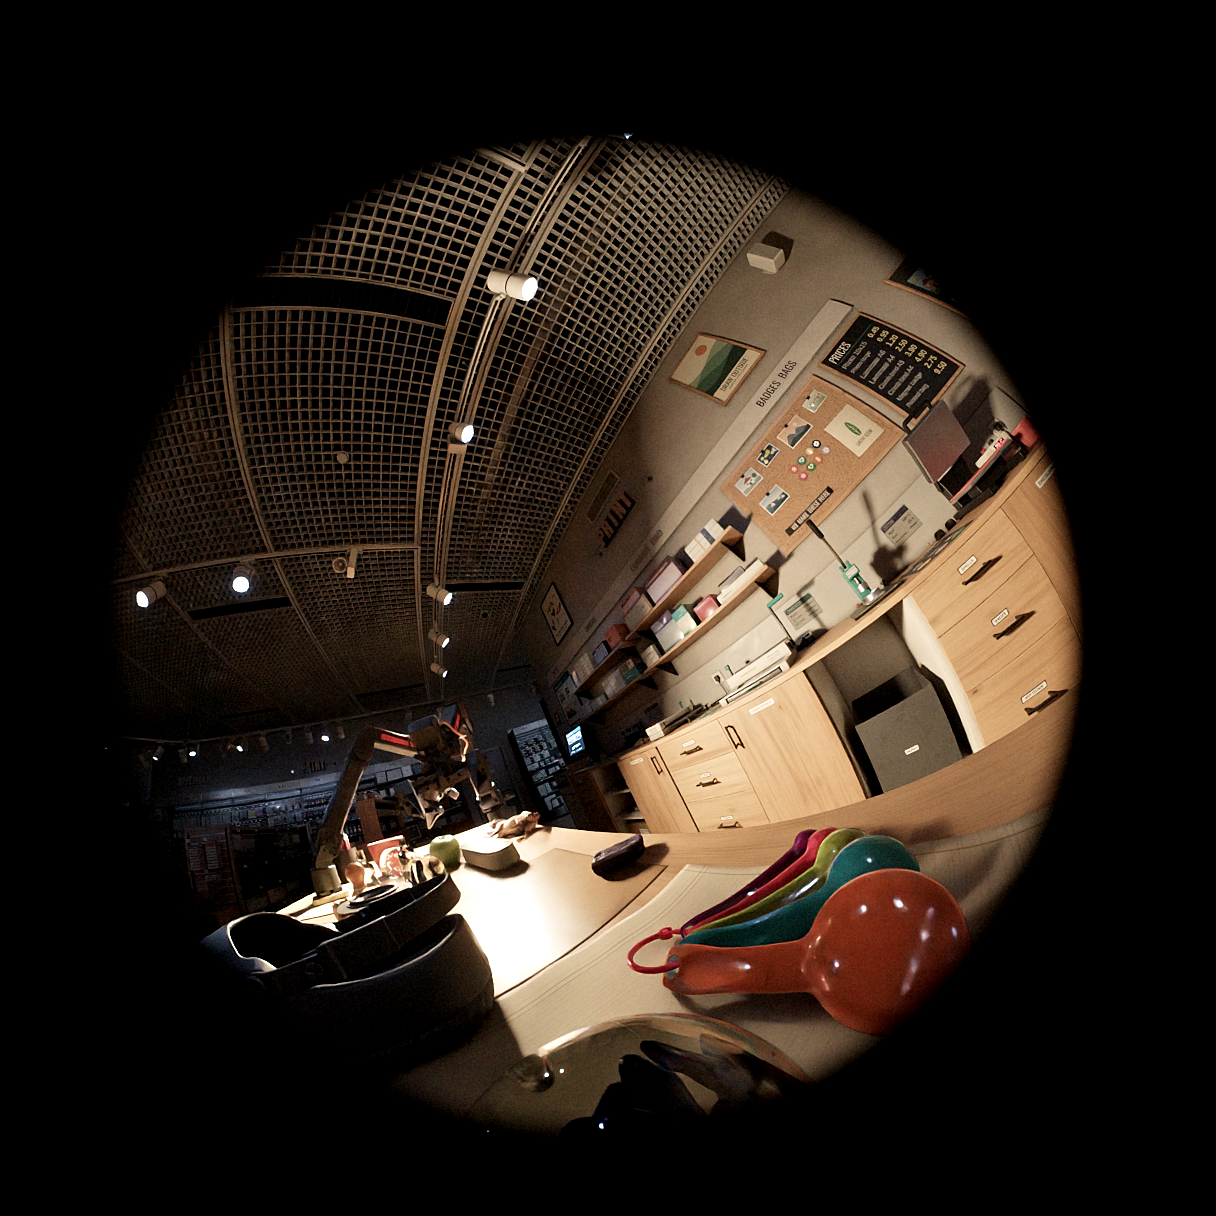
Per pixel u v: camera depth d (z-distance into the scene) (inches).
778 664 39.55
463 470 75.11
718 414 55.45
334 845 11.97
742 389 47.46
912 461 22.53
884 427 24.43
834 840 3.00
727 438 54.84
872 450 28.43
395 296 21.90
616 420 81.53
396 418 62.93
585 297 49.98
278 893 35.37
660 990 2.22
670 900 5.01
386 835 78.37
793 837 4.70
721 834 7.21
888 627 33.53
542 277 30.97
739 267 28.32
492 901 8.35
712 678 71.71
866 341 18.01
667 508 76.88
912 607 19.17
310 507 52.28
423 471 67.25
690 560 73.61
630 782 68.90
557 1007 2.29
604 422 80.48
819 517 42.37
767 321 33.19
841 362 25.12
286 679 95.91
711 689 72.25
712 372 51.63
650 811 63.24
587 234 21.99
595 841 12.73
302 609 76.76
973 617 11.75
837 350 24.29
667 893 5.39
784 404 40.69
